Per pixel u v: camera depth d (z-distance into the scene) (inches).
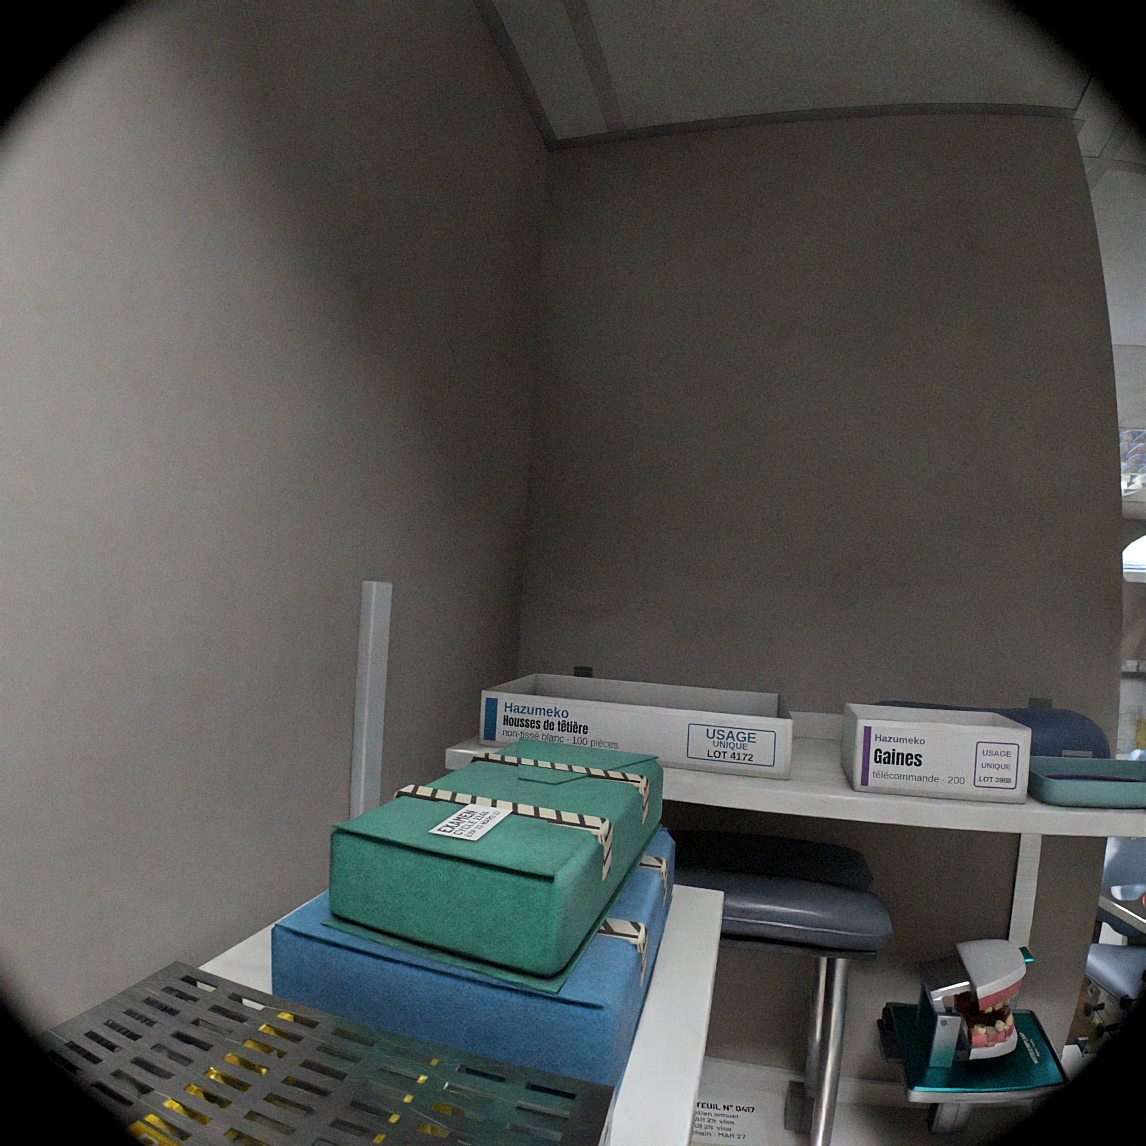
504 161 27.82
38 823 9.55
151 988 9.24
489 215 26.59
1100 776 19.57
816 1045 24.01
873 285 28.23
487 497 27.57
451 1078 8.16
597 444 31.52
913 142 28.01
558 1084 8.19
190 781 12.87
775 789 19.28
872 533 27.60
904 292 27.81
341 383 17.56
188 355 12.49
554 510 31.92
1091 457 25.10
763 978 27.45
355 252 17.78
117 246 10.63
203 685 13.25
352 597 18.45
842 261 28.70
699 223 30.81
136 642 11.61
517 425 30.74
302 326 15.85
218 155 12.65
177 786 12.54
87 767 10.55
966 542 26.44
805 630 28.13
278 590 15.48
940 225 27.49
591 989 9.75
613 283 31.88
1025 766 17.69
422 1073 8.21
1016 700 25.39
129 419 11.26
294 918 11.33
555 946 9.74
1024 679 25.36
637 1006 11.20
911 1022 22.47
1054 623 25.16
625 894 13.40
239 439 14.04
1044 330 25.94
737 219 30.27
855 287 28.47
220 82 12.36
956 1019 19.62
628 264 31.72
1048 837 24.54
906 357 27.64
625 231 31.89
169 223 11.68
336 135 16.45
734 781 20.03
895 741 18.89
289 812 15.95
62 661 10.12
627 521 30.80
